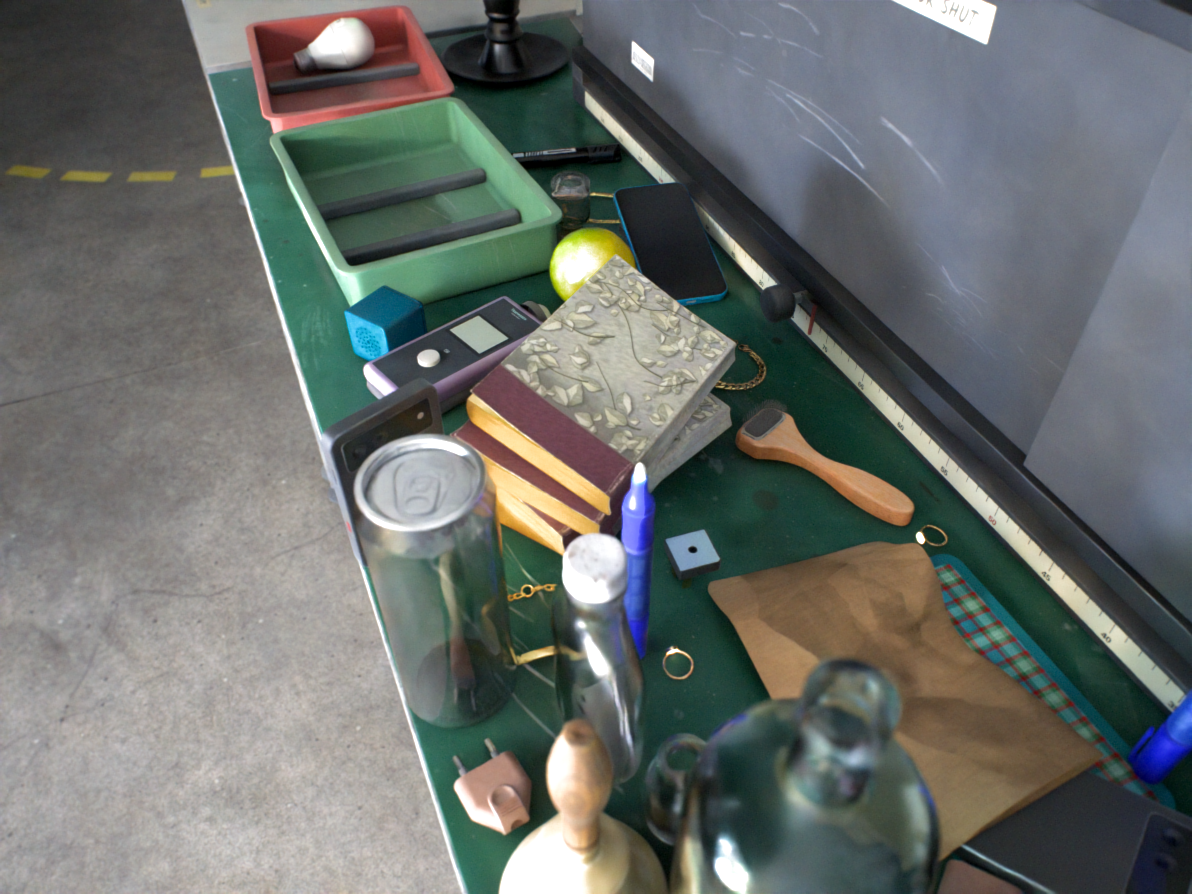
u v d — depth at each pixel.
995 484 0.615
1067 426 0.537
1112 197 0.477
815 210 0.729
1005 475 0.591
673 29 0.859
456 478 0.425
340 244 0.870
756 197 0.806
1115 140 0.467
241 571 1.553
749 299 0.813
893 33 0.592
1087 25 0.463
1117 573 0.527
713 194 0.848
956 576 0.590
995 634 0.558
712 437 0.654
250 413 1.835
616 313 0.629
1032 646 0.552
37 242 2.285
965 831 0.453
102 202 2.423
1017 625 0.563
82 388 1.890
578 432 0.568
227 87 1.130
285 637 1.460
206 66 1.176
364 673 1.413
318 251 0.869
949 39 0.550
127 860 1.213
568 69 1.168
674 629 0.566
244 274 2.184
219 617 1.487
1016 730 0.491
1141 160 0.456
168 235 2.307
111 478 1.708
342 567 1.559
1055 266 0.524
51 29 3.285
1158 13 0.413
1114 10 0.432
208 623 1.479
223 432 1.796
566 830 0.389
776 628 0.538
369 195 0.911
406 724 1.352
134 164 2.571
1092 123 0.476
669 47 0.877
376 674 1.412
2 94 2.898
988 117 0.539
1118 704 0.529
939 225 0.603
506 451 0.577
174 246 2.271
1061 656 0.552
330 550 1.586
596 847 0.402
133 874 1.200
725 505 0.639
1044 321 0.543
